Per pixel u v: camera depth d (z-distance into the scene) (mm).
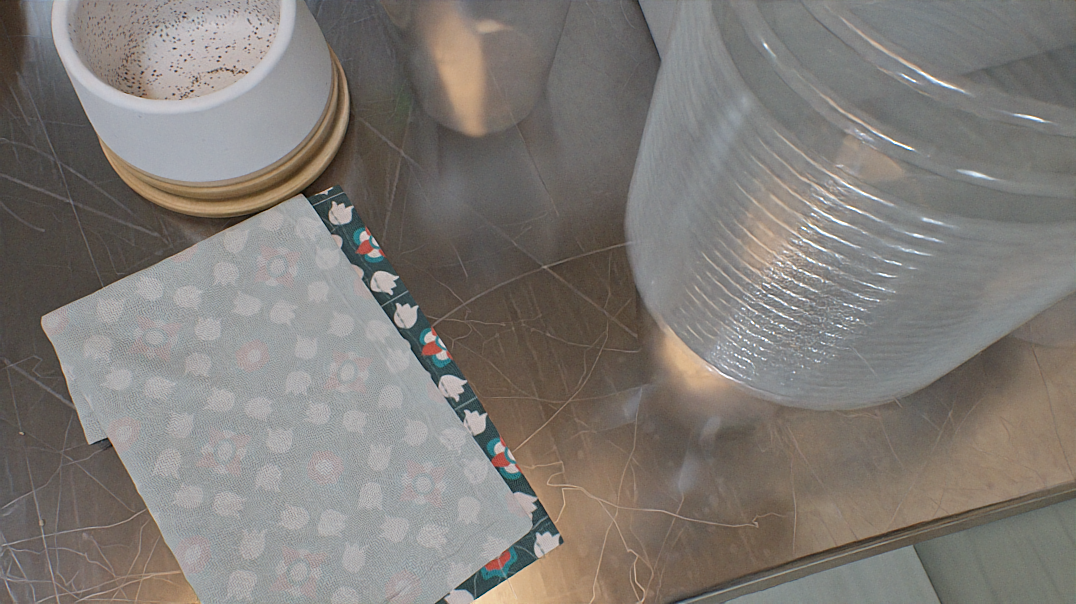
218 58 396
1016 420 351
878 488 342
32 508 338
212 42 399
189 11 395
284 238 366
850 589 1100
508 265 372
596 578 330
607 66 406
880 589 1101
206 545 325
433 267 372
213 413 345
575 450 345
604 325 363
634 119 397
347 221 374
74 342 347
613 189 385
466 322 363
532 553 331
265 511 334
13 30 410
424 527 333
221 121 330
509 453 344
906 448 347
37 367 356
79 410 345
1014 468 345
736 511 338
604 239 377
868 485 342
